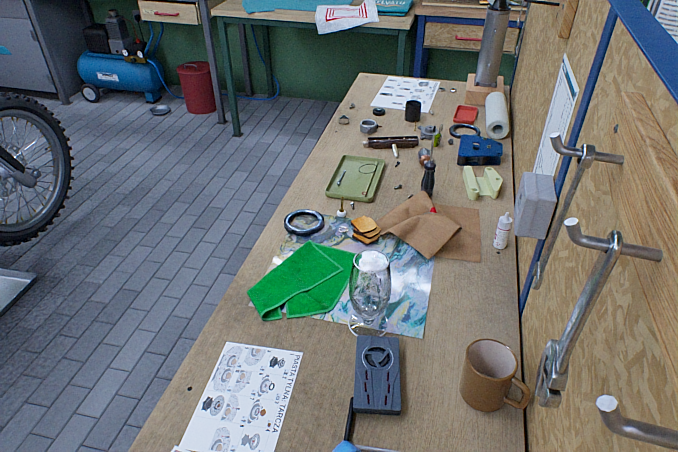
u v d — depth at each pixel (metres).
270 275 1.064
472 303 1.027
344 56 3.749
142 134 3.533
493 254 1.150
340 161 1.458
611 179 0.521
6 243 2.325
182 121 3.701
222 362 0.909
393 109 1.782
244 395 0.855
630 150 0.479
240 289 1.059
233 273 2.389
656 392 0.400
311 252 1.145
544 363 0.493
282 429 0.806
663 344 0.356
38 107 2.369
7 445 1.713
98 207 2.823
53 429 1.757
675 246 0.360
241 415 0.825
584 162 0.495
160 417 0.823
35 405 1.833
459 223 1.239
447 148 1.553
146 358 1.994
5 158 2.119
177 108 3.890
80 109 3.862
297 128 3.614
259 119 3.730
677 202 0.370
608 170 0.535
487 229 1.225
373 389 0.835
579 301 0.429
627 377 0.458
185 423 0.815
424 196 1.258
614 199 0.503
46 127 2.443
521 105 1.535
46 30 3.726
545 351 0.496
